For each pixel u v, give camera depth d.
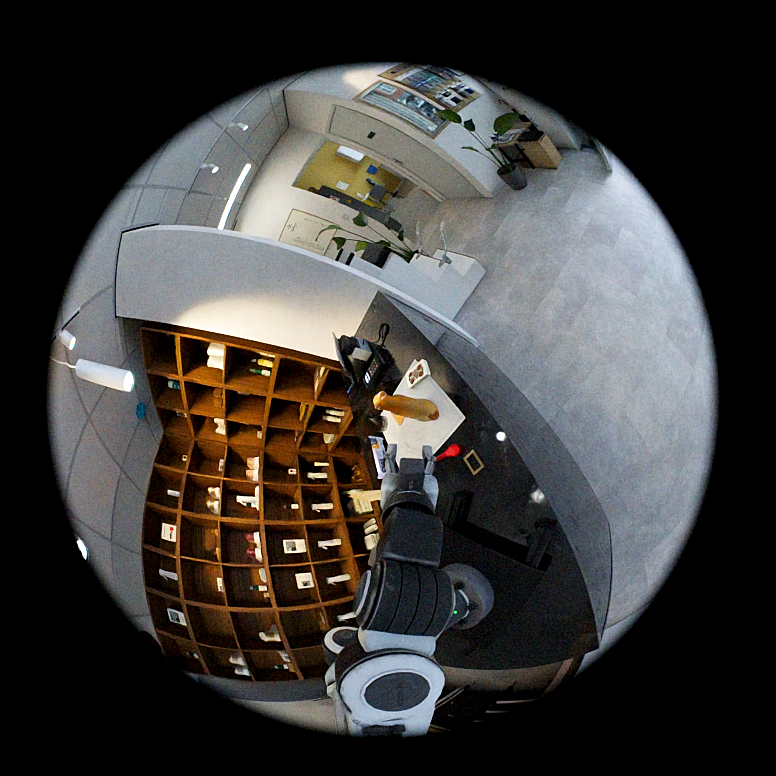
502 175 0.942
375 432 0.798
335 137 1.041
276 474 1.879
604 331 0.684
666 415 0.290
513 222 1.199
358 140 1.085
